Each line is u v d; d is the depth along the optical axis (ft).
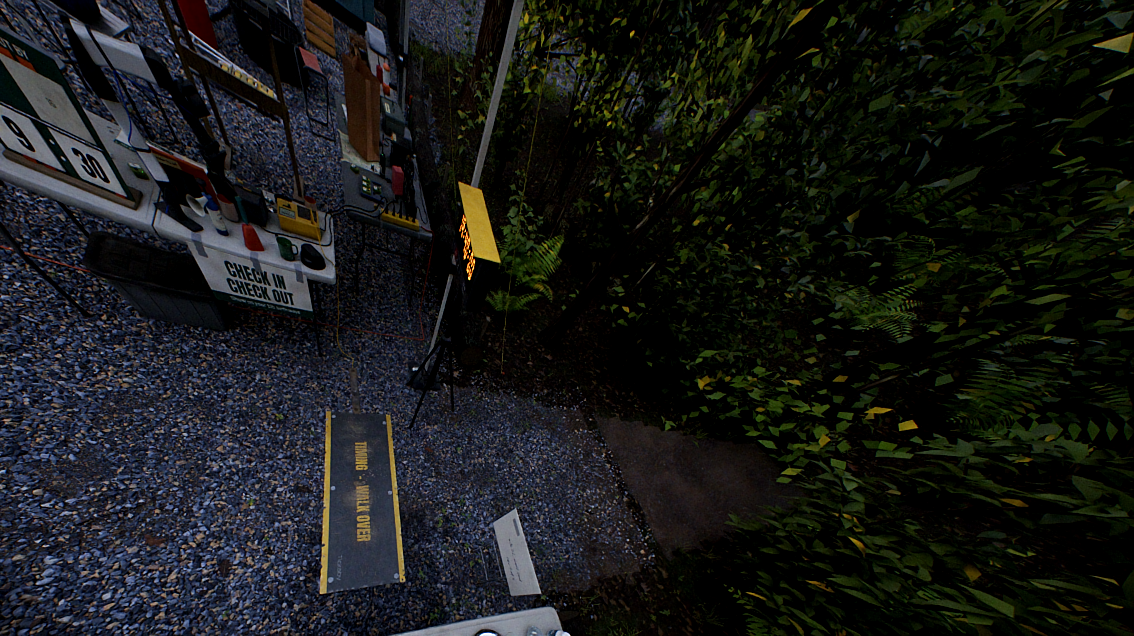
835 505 5.713
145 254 7.150
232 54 14.230
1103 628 4.281
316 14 17.249
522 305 11.894
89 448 5.997
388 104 10.292
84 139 5.303
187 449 6.372
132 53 4.766
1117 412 12.834
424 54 21.939
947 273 9.642
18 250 6.265
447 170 14.487
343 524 6.454
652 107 13.180
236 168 11.307
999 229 8.160
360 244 11.687
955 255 15.849
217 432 6.721
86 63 4.722
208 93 10.700
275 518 6.169
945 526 10.853
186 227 5.912
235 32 15.033
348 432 7.597
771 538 7.065
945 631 5.791
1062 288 8.191
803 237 7.366
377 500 6.934
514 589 5.235
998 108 7.048
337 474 6.967
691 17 57.750
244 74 13.377
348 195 8.167
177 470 6.142
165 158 5.771
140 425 6.392
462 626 3.915
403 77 10.679
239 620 5.282
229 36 14.738
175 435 6.450
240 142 12.017
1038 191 8.255
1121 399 12.794
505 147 16.077
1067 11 9.005
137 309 7.379
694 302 9.989
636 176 12.139
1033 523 6.347
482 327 10.642
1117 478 5.642
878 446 9.719
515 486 8.303
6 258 7.362
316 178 12.663
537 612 4.289
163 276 7.017
